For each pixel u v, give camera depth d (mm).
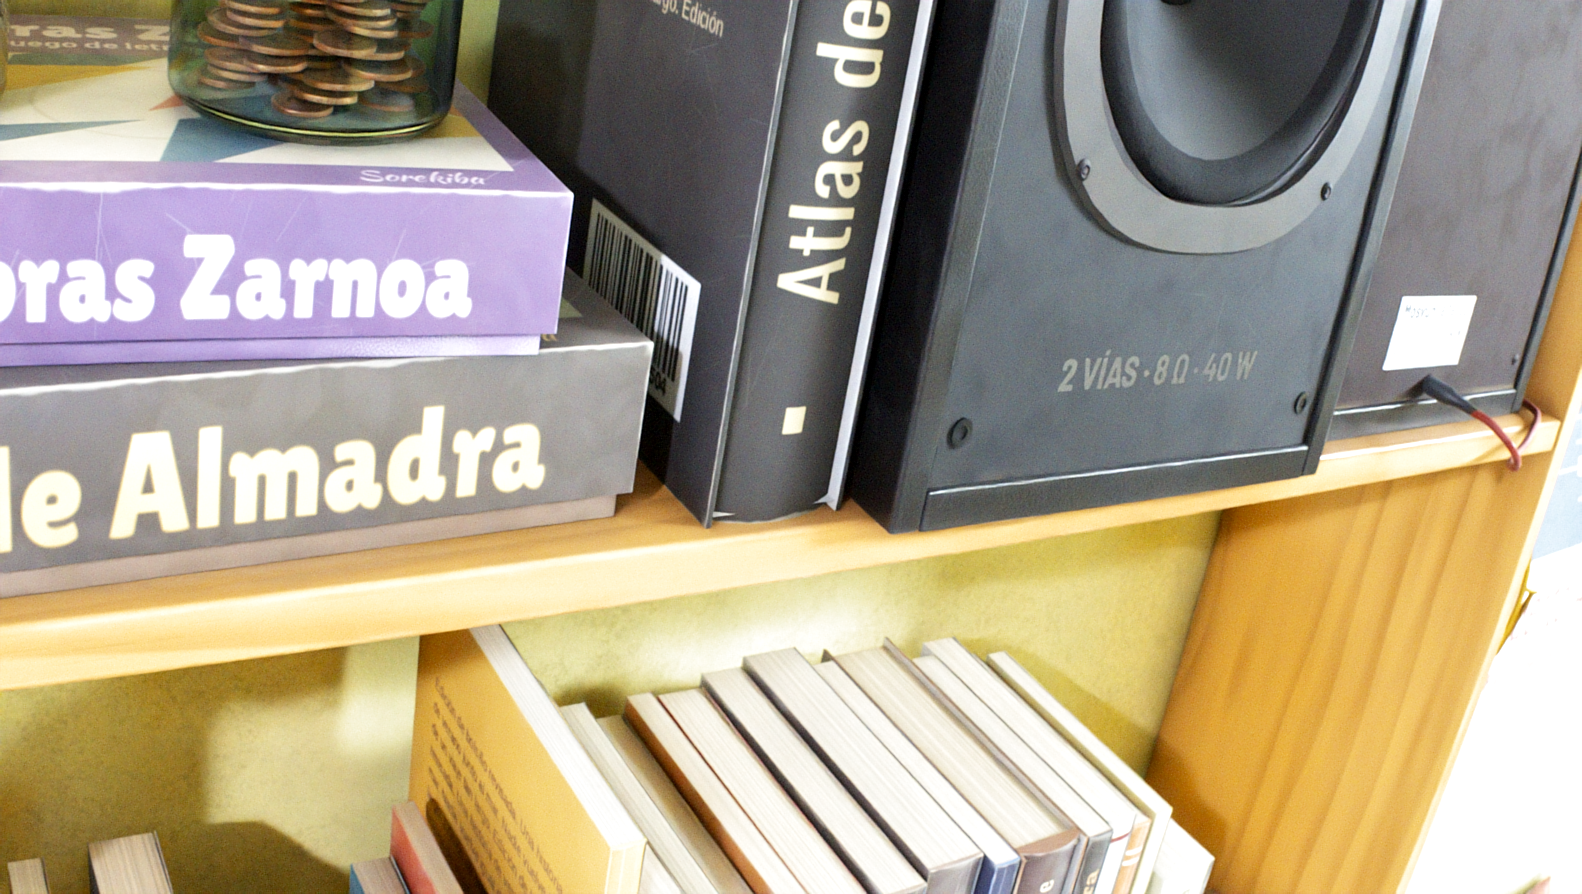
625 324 475
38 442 358
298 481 409
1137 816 770
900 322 507
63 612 372
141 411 373
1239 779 1079
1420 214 691
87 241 355
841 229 480
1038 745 791
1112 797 763
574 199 557
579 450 465
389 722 733
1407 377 740
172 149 384
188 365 383
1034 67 479
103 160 366
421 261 405
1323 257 610
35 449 358
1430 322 734
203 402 383
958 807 716
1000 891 690
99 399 365
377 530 435
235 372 386
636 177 518
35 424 356
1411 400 751
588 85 543
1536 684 1626
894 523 517
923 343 497
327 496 417
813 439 508
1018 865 692
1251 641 1065
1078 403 553
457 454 439
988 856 687
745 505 502
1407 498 947
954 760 761
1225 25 569
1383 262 686
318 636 417
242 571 411
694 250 489
